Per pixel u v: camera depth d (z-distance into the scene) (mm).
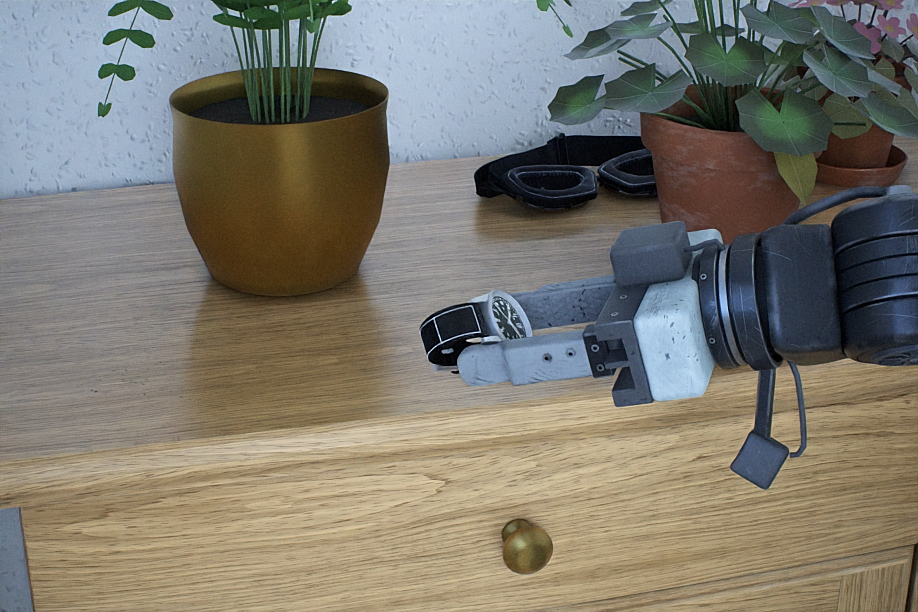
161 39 1320
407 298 1116
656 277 839
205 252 1114
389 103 1396
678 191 1111
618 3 1421
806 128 1013
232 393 977
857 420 1064
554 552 1033
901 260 784
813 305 811
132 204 1293
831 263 817
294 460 936
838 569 1110
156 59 1325
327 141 1061
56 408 955
